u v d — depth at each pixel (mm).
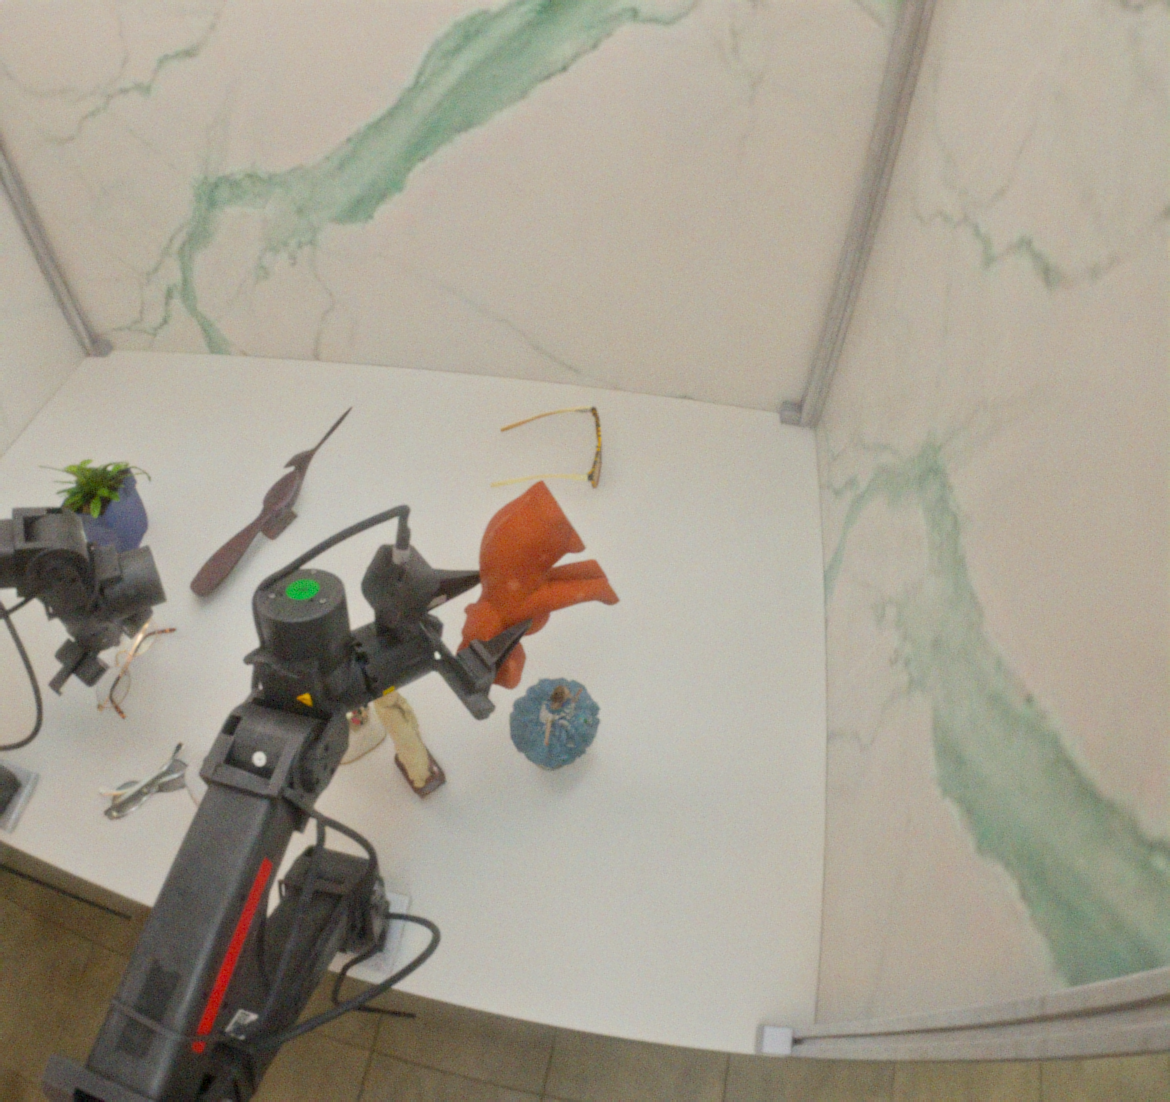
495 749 777
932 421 585
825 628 871
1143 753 254
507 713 805
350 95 823
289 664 449
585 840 713
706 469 1040
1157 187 269
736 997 609
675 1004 607
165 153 917
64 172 955
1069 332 359
